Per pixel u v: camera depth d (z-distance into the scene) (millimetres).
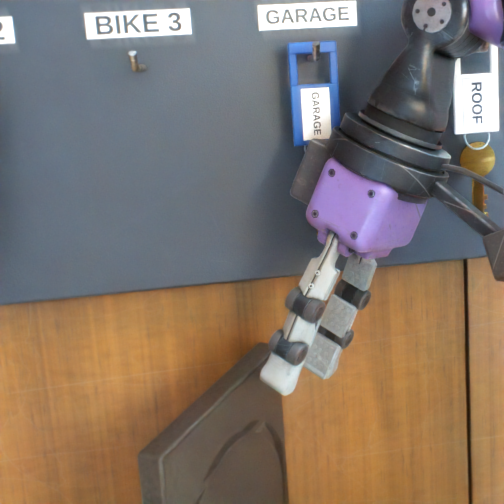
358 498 613
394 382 601
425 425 612
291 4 522
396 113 453
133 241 533
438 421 613
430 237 568
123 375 565
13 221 517
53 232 523
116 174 523
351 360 592
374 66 539
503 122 561
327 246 464
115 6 504
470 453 624
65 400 561
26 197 516
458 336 603
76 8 500
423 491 622
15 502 568
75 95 510
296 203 547
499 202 572
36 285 527
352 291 511
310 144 484
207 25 516
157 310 560
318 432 598
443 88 470
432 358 603
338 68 535
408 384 603
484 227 445
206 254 543
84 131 515
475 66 551
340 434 601
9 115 505
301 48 510
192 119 525
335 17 528
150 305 559
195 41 516
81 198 522
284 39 525
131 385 567
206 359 573
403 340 596
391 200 451
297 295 464
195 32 515
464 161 541
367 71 539
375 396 600
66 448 567
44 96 507
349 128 460
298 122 517
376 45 536
